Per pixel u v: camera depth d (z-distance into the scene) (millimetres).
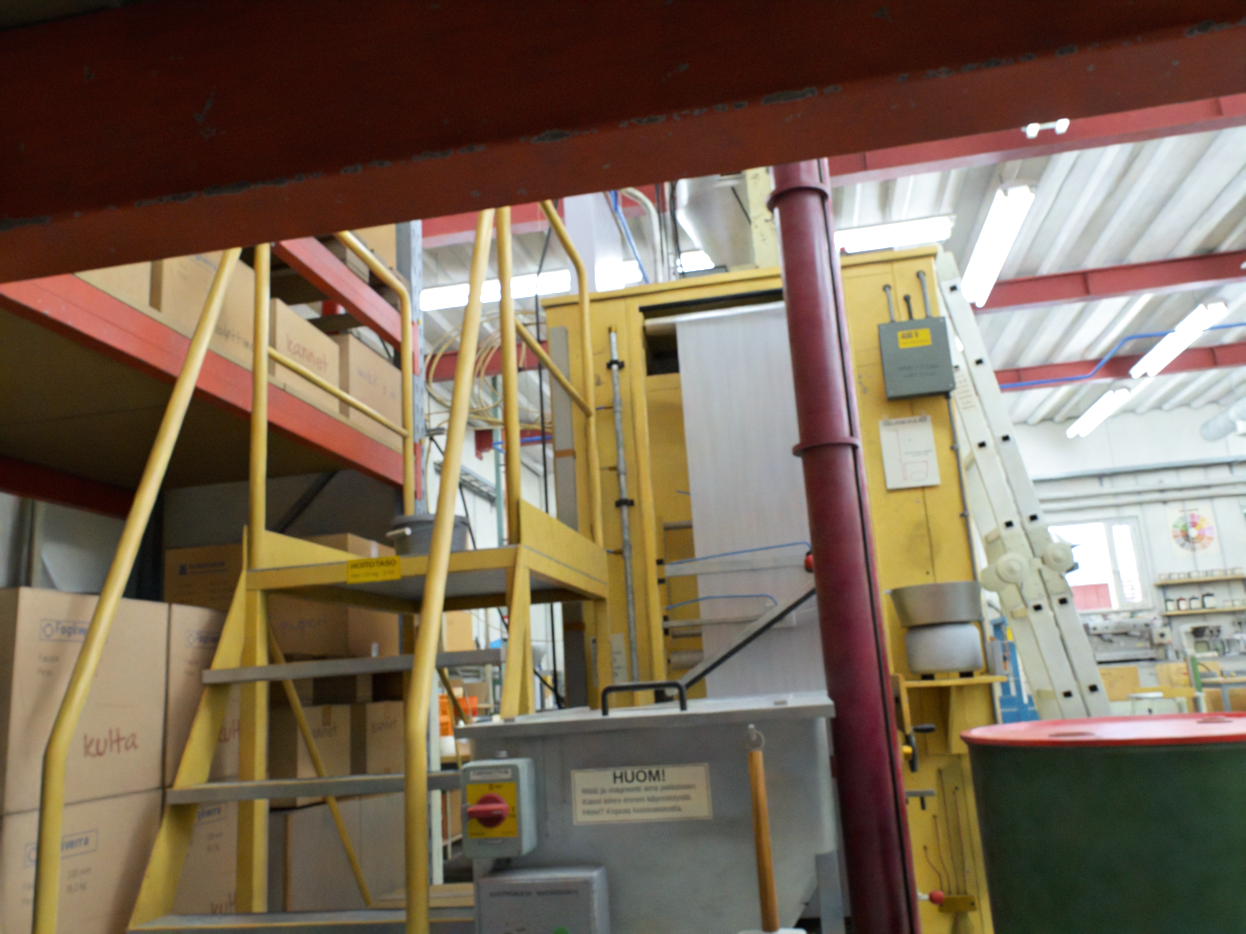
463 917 1562
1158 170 5260
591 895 1311
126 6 422
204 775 1891
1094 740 1402
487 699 7351
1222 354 8353
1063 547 3123
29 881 1549
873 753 1832
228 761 2117
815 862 1327
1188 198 5609
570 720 1407
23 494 2984
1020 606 3422
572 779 1404
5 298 1623
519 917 1320
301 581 2077
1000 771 1543
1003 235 5401
